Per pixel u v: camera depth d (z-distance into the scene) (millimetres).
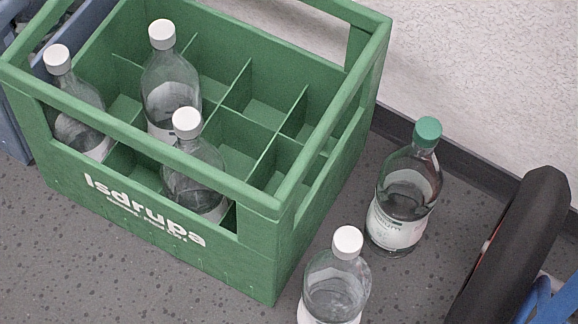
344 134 1042
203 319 1113
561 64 917
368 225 1117
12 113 1099
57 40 1108
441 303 1124
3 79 942
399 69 1102
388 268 1146
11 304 1119
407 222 1039
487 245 1016
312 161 892
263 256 972
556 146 1037
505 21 917
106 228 1170
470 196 1195
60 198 1190
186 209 996
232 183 860
